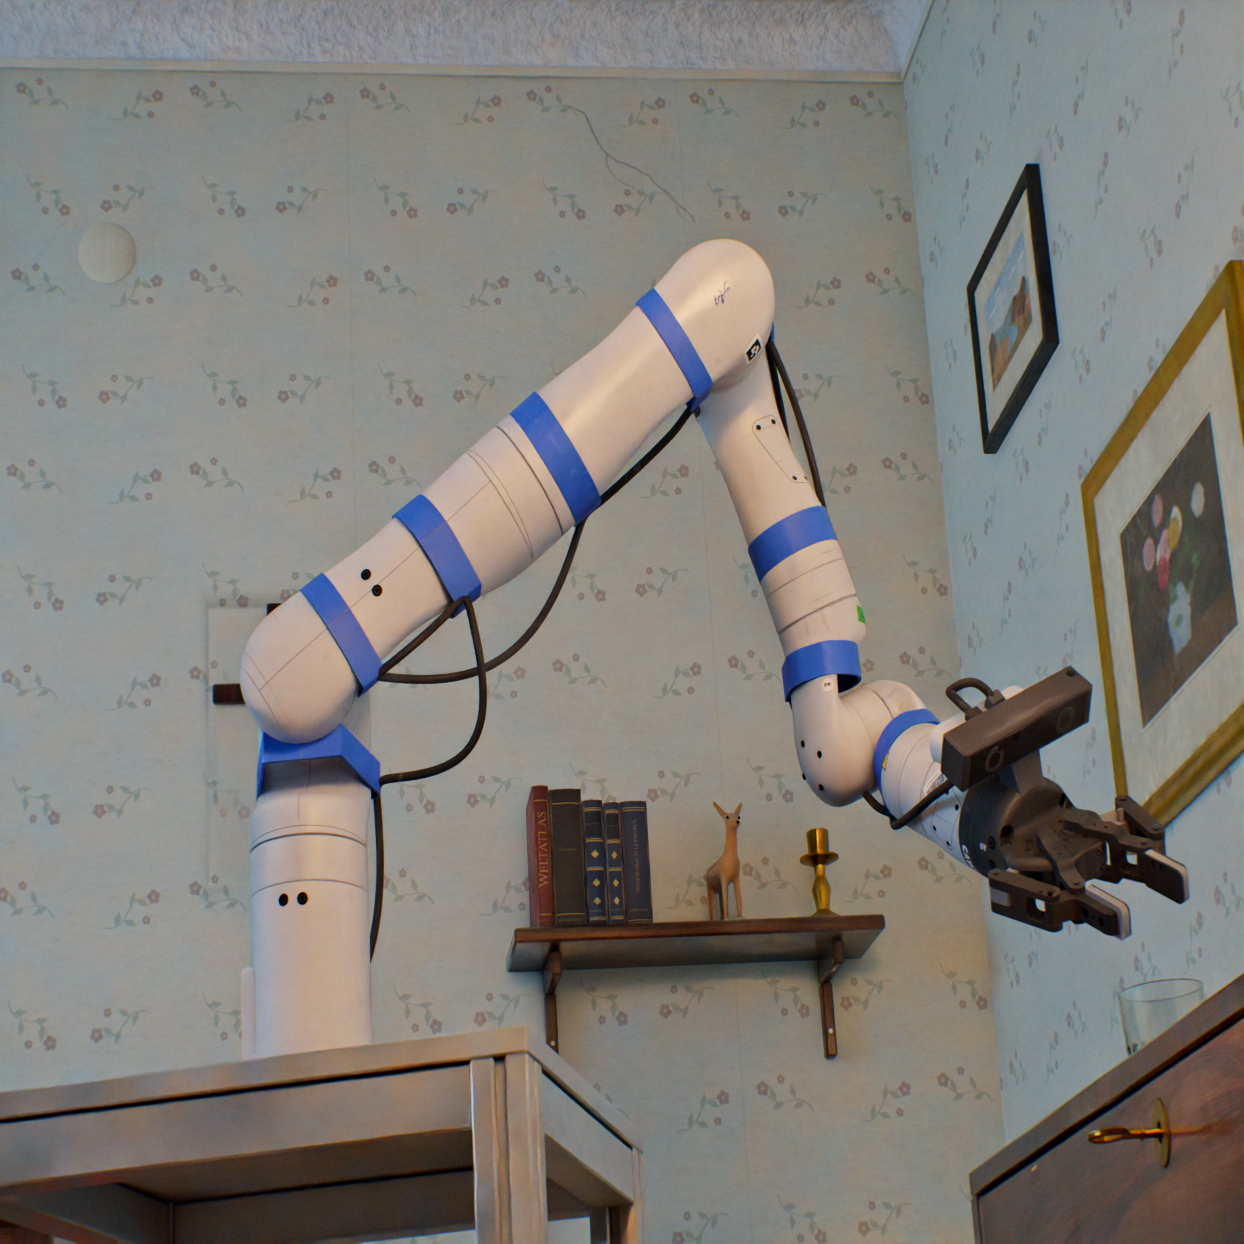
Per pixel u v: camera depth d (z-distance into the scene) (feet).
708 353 6.077
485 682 5.953
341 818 5.847
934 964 11.014
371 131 11.880
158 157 11.679
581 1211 6.093
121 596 11.001
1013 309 10.403
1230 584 8.031
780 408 6.503
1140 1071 4.908
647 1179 10.546
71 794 10.700
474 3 11.962
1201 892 8.436
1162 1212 4.793
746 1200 10.578
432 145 11.904
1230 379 8.007
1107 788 9.401
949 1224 10.670
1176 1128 4.710
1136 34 8.973
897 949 11.011
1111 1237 5.097
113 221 11.547
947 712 11.389
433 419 11.471
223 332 11.455
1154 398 8.691
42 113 11.664
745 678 11.300
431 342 11.588
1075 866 5.428
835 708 6.027
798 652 6.106
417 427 11.448
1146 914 8.986
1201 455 8.271
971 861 5.657
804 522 6.121
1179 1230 4.701
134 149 11.674
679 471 11.567
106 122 11.697
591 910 10.458
